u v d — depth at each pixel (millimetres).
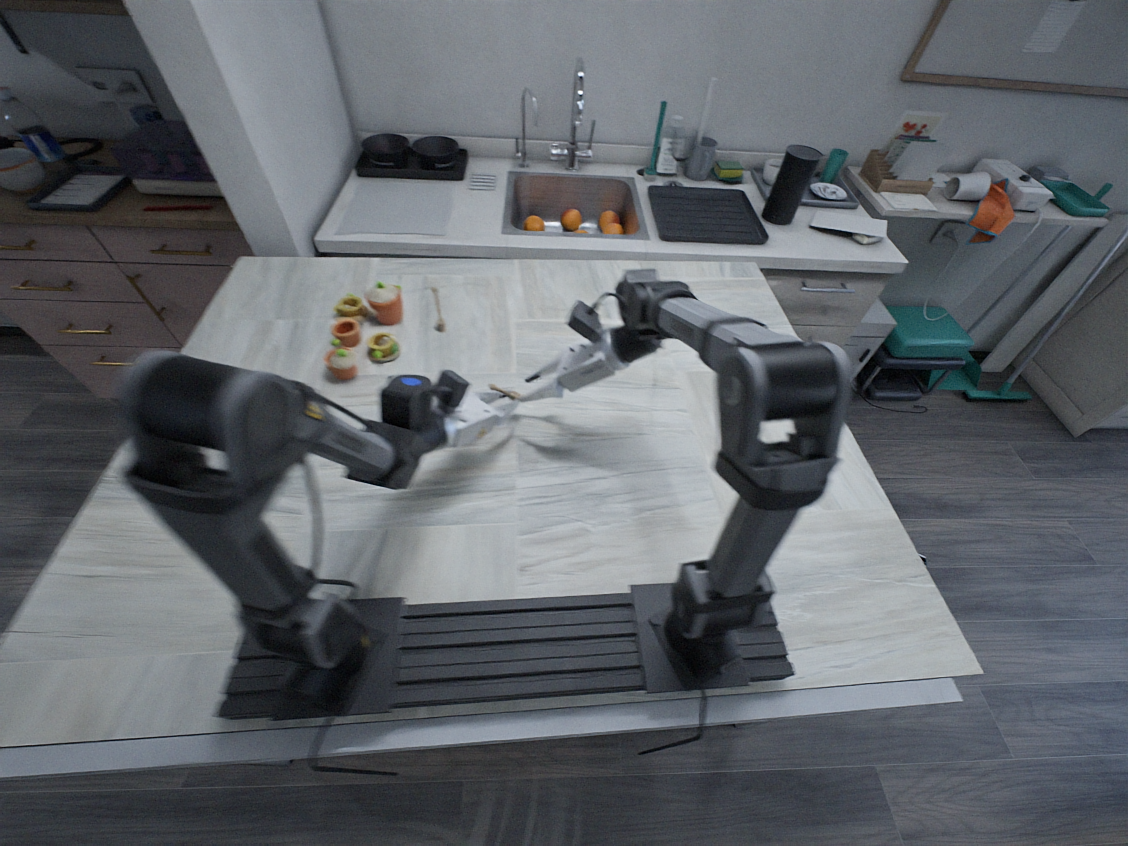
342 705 548
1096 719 1460
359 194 1419
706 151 1535
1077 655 1579
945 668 661
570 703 608
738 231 1408
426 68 1434
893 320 1936
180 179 1291
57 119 1509
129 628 631
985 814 1296
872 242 1415
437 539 736
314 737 571
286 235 1187
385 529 741
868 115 1569
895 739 1397
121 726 564
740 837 1237
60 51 1370
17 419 1912
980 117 1582
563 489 805
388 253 1301
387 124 1553
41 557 1576
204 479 339
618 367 695
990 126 1605
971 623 1626
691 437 892
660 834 1232
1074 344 2213
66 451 1834
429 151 1561
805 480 358
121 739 560
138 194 1351
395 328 1032
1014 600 1687
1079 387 2191
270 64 1079
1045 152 1677
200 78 920
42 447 1838
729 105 1536
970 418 2237
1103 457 2135
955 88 1512
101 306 1529
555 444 863
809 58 1440
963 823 1281
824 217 1487
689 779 1308
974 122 1594
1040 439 2180
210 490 326
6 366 2082
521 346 1020
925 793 1319
